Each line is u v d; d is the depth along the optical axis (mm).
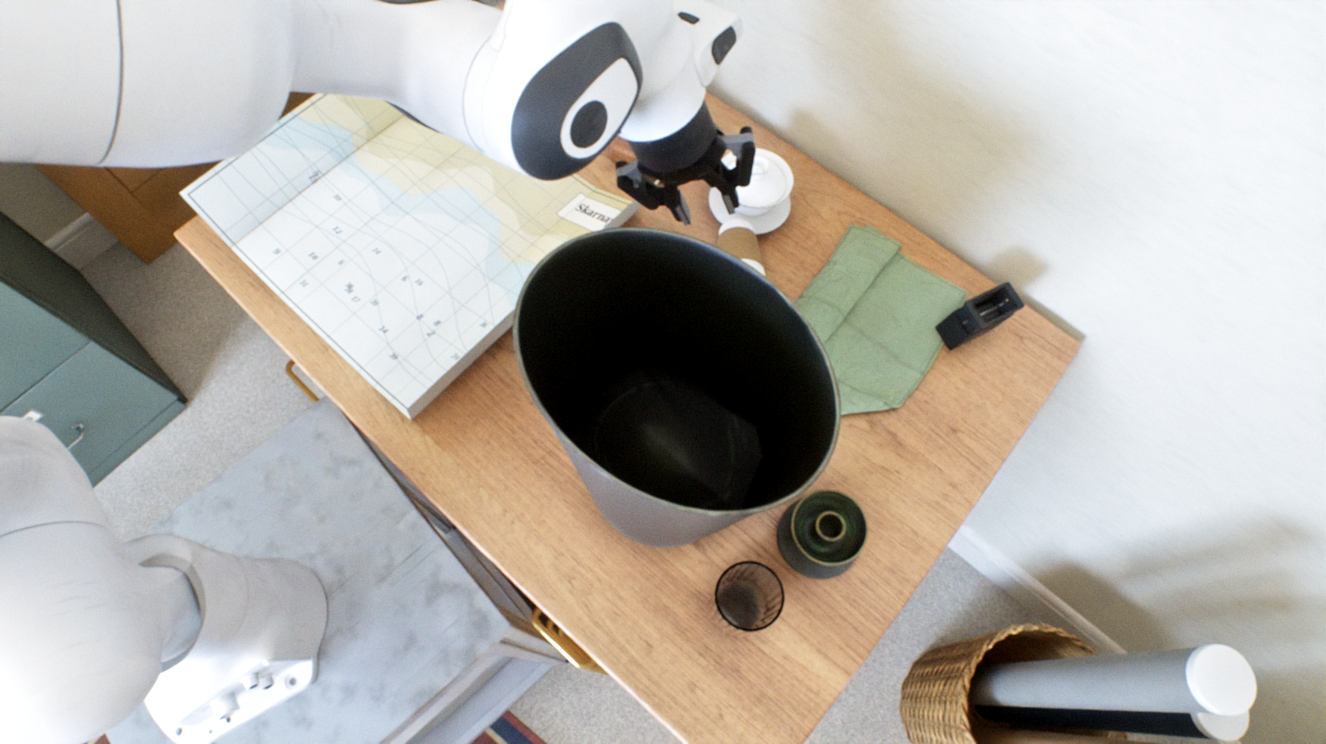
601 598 723
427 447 784
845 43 810
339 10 386
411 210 915
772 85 944
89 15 212
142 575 467
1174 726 850
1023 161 758
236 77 259
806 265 893
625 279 599
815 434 524
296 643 696
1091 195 728
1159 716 872
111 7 216
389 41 425
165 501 1554
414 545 785
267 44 267
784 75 915
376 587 765
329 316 848
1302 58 510
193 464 1591
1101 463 1020
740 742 670
